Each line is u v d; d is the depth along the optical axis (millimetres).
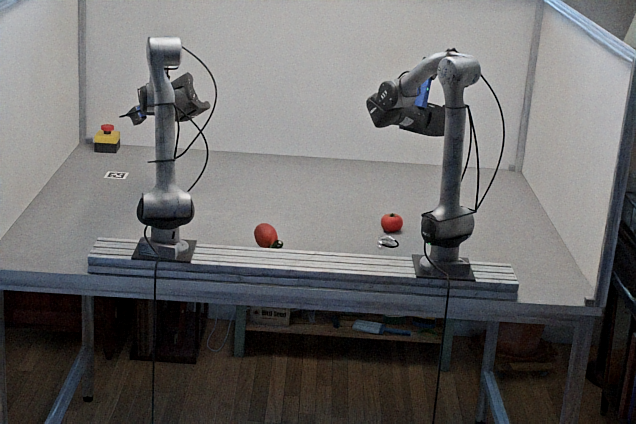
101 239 2467
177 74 3288
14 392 3652
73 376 3360
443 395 3820
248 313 4082
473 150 3351
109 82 3300
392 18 3220
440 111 2643
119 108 3327
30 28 2681
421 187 3134
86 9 3228
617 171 2268
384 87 2458
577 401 2461
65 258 2449
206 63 3275
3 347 2466
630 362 3370
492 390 3429
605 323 3675
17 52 2576
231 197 2938
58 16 2968
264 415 3610
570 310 2376
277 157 3337
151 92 2530
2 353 2458
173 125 2371
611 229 2316
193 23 3236
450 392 3845
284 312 3965
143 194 2359
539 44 3208
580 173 2637
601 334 3693
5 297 3809
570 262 2626
